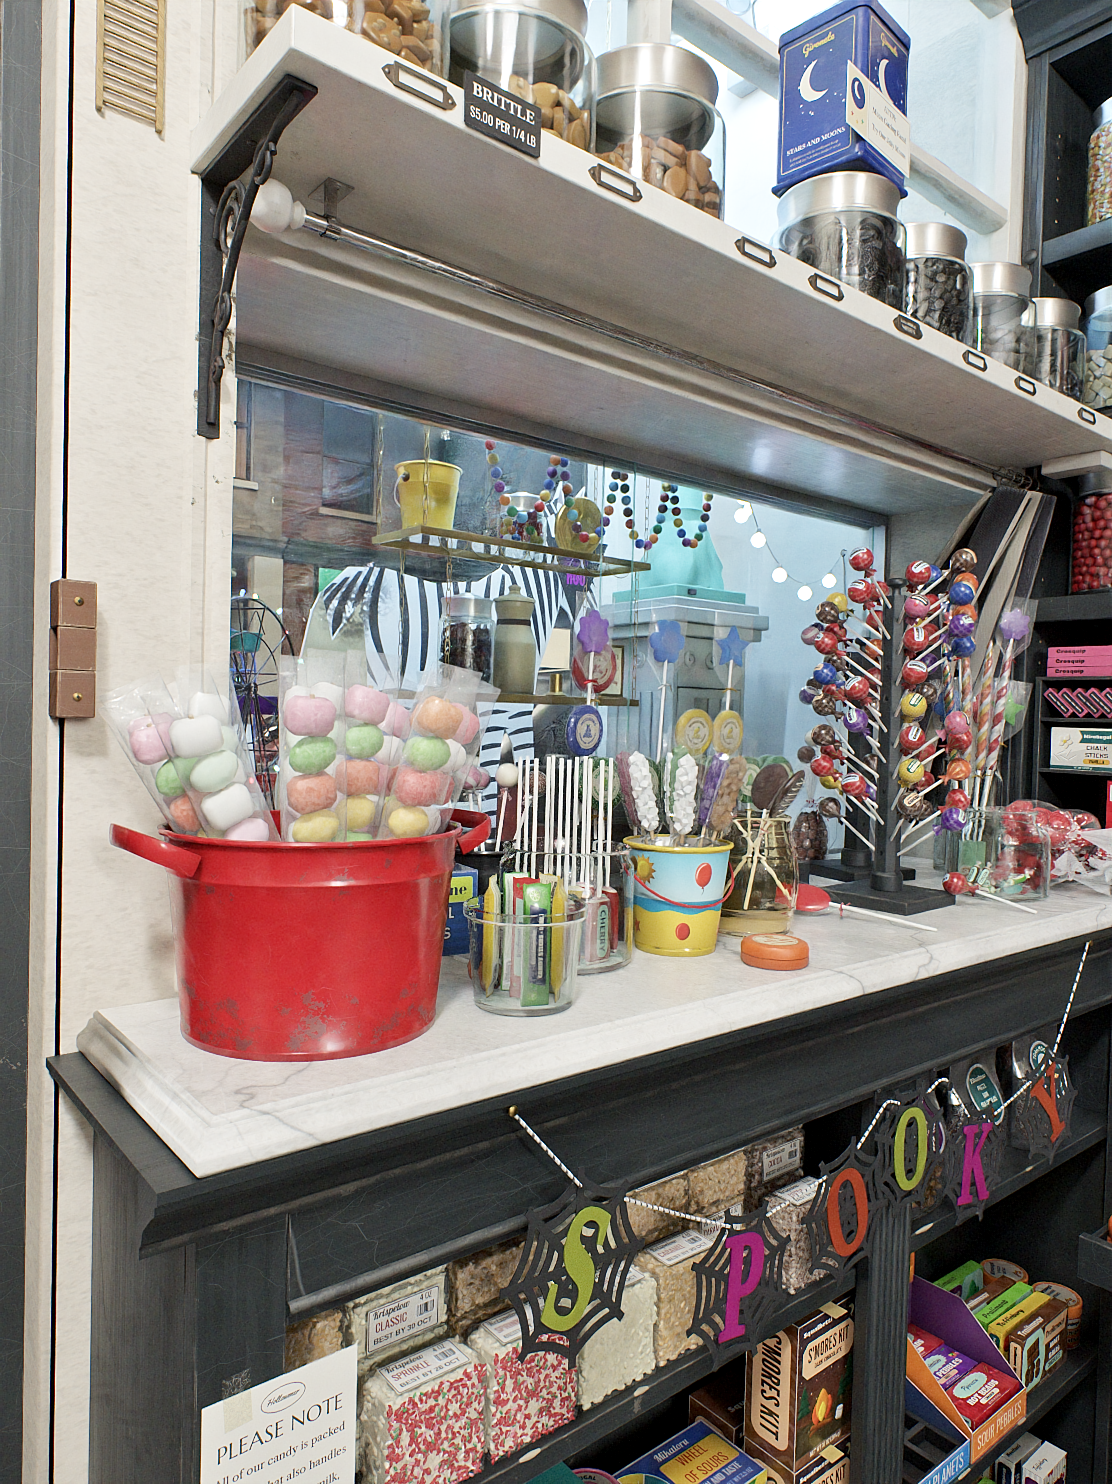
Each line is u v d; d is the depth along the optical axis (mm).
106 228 772
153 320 797
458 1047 720
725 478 1630
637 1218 967
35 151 786
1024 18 1639
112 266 776
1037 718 1672
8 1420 806
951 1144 1147
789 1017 915
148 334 795
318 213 873
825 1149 1165
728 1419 1137
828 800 1409
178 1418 627
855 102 1111
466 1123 690
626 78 933
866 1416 1090
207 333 819
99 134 767
